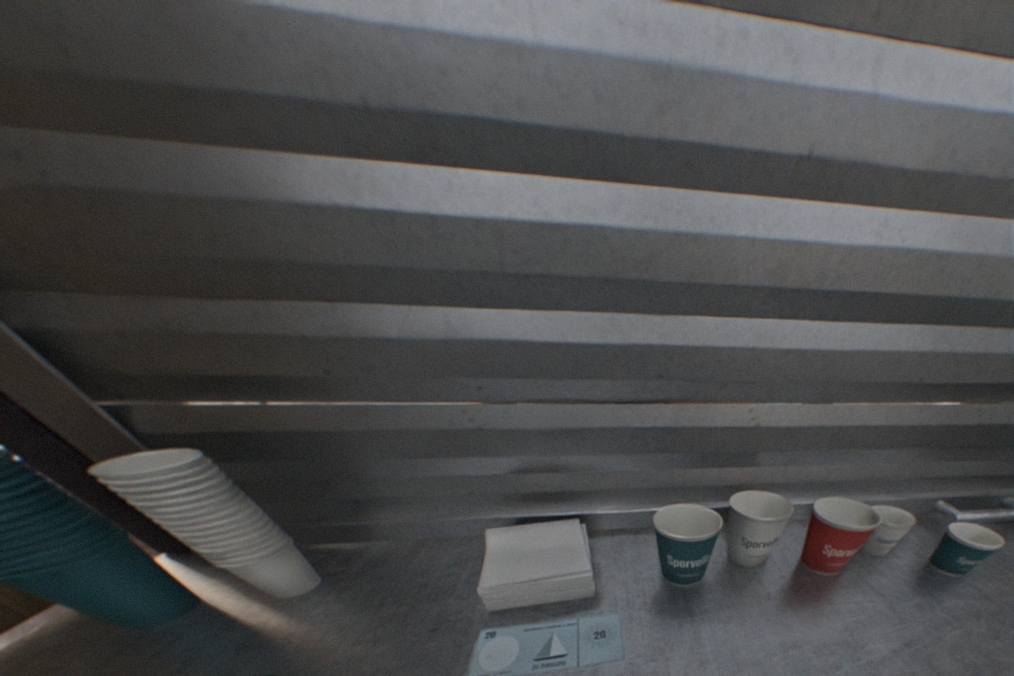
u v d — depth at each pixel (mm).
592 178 279
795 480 508
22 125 226
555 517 470
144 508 279
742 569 444
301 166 249
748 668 323
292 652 320
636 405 400
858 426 457
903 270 346
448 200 269
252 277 284
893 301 366
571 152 267
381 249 282
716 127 267
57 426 320
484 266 298
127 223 253
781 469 495
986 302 379
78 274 269
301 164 249
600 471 454
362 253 282
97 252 261
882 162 294
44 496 265
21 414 308
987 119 285
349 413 360
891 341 395
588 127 258
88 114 226
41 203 241
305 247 274
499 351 344
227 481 309
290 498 413
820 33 247
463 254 291
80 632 330
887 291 357
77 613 348
